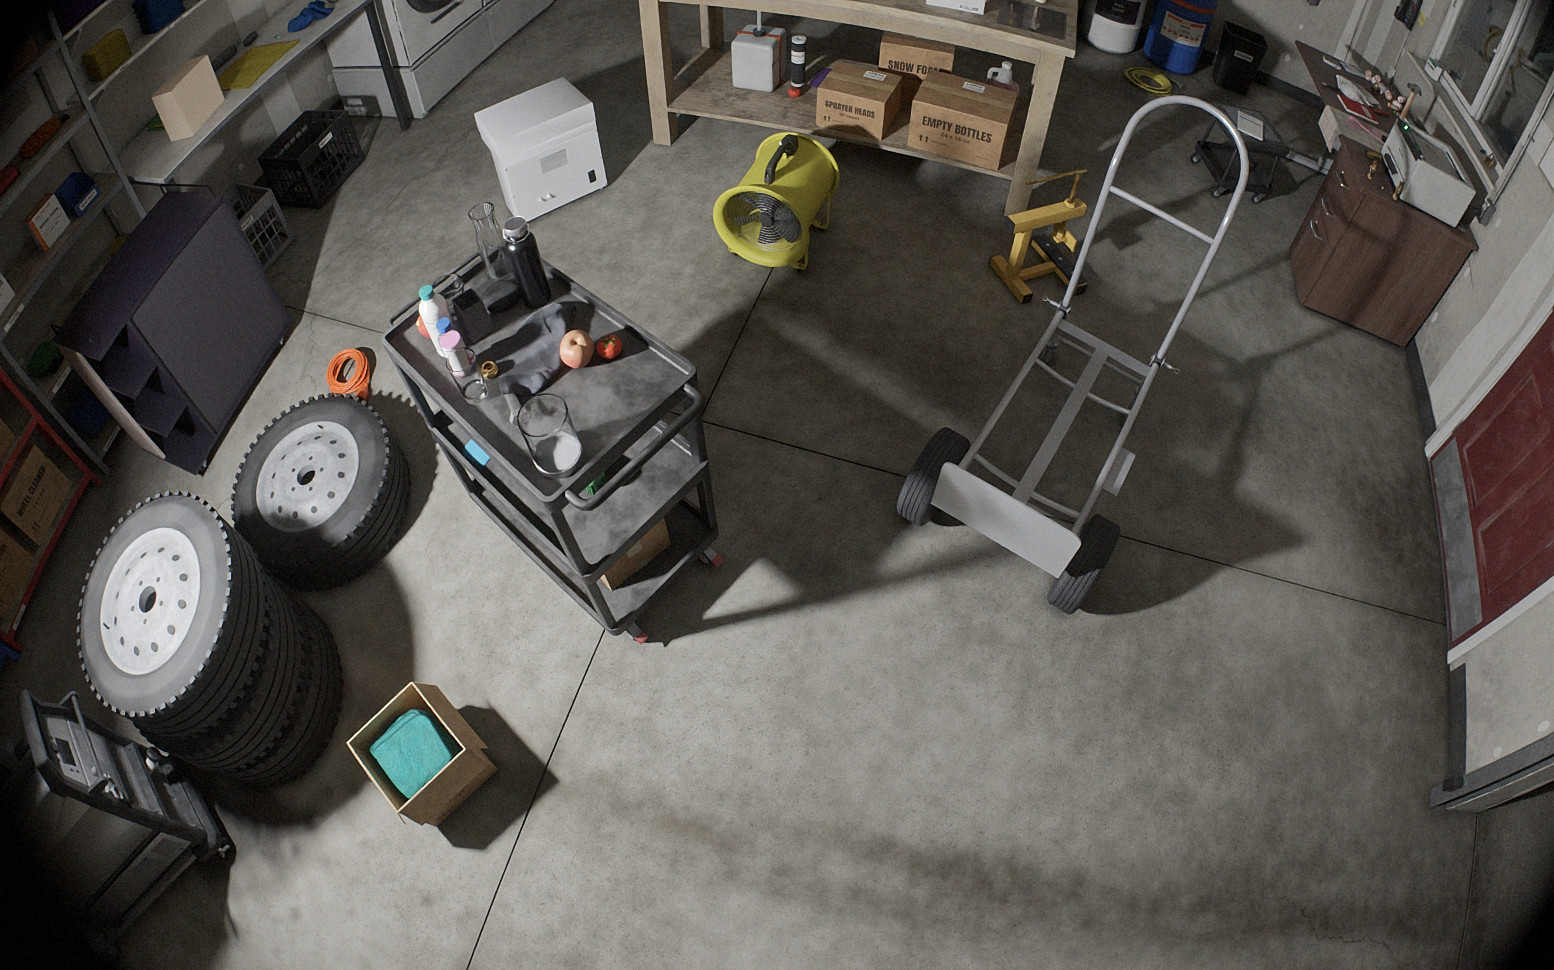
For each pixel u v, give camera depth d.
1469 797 1.715
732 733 2.098
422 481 2.513
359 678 2.114
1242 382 2.838
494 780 1.981
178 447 2.465
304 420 2.382
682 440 2.012
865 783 2.025
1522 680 1.658
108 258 2.460
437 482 2.513
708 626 2.273
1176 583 2.360
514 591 2.309
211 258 2.280
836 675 2.199
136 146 2.405
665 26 3.051
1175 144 3.765
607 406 1.673
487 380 1.708
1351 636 2.228
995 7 2.693
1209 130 3.483
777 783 2.022
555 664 2.188
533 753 2.035
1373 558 2.396
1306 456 2.647
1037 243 3.153
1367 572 2.364
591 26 4.313
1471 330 2.416
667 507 1.934
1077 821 1.949
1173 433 2.689
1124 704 2.141
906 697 2.165
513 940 1.724
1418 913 1.629
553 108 2.976
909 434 2.660
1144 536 2.455
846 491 2.534
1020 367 2.834
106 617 1.486
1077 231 3.280
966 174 3.468
